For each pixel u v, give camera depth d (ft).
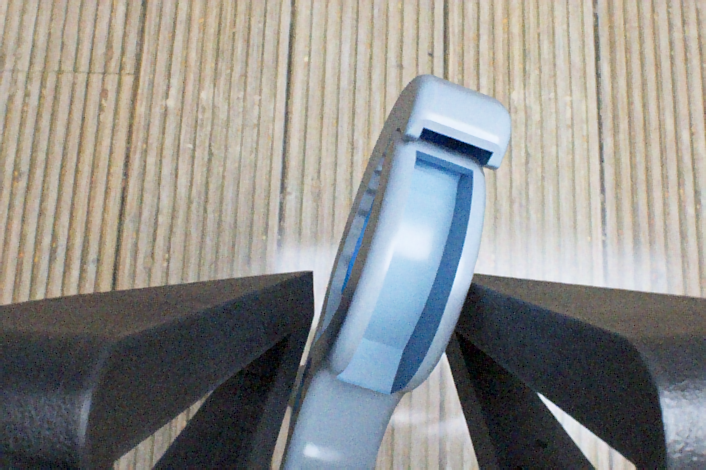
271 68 0.799
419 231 0.311
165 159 0.778
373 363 0.325
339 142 0.782
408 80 0.797
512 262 0.755
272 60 0.801
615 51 0.804
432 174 0.327
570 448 0.259
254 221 0.764
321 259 0.755
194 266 0.754
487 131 0.287
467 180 0.310
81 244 0.759
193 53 0.803
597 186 0.772
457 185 0.328
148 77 0.797
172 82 0.796
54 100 0.792
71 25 0.811
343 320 0.284
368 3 0.816
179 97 0.792
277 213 0.765
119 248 0.758
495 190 0.771
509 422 0.271
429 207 0.315
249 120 0.787
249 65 0.800
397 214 0.276
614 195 0.770
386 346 0.326
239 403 0.285
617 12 0.814
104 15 0.813
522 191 0.770
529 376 0.209
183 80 0.797
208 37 0.807
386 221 0.276
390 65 0.800
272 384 0.295
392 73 0.798
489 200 0.768
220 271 0.753
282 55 0.803
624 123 0.786
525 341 0.212
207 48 0.804
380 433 0.341
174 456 0.259
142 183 0.772
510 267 0.754
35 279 0.751
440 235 0.312
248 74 0.798
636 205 0.767
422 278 0.311
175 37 0.807
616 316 0.171
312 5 0.815
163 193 0.770
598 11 0.814
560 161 0.777
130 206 0.767
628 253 0.757
